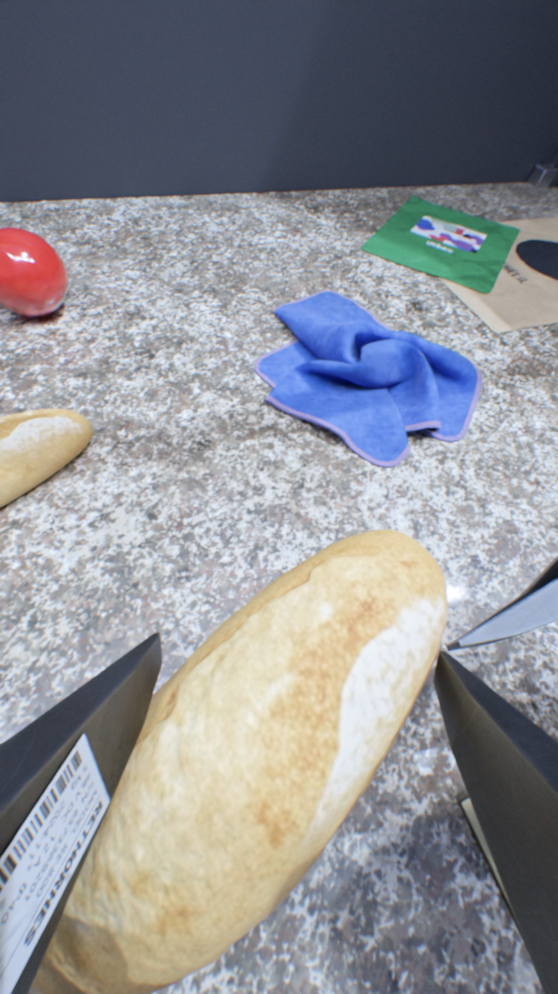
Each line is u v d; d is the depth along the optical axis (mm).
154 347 349
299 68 460
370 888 167
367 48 465
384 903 164
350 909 162
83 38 387
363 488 283
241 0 401
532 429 335
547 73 553
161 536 248
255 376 340
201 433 298
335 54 460
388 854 173
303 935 157
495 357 388
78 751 66
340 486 282
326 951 155
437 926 162
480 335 407
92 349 340
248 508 265
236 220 501
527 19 494
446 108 547
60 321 357
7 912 54
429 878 170
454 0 456
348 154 553
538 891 61
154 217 485
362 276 452
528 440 327
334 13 432
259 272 436
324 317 373
